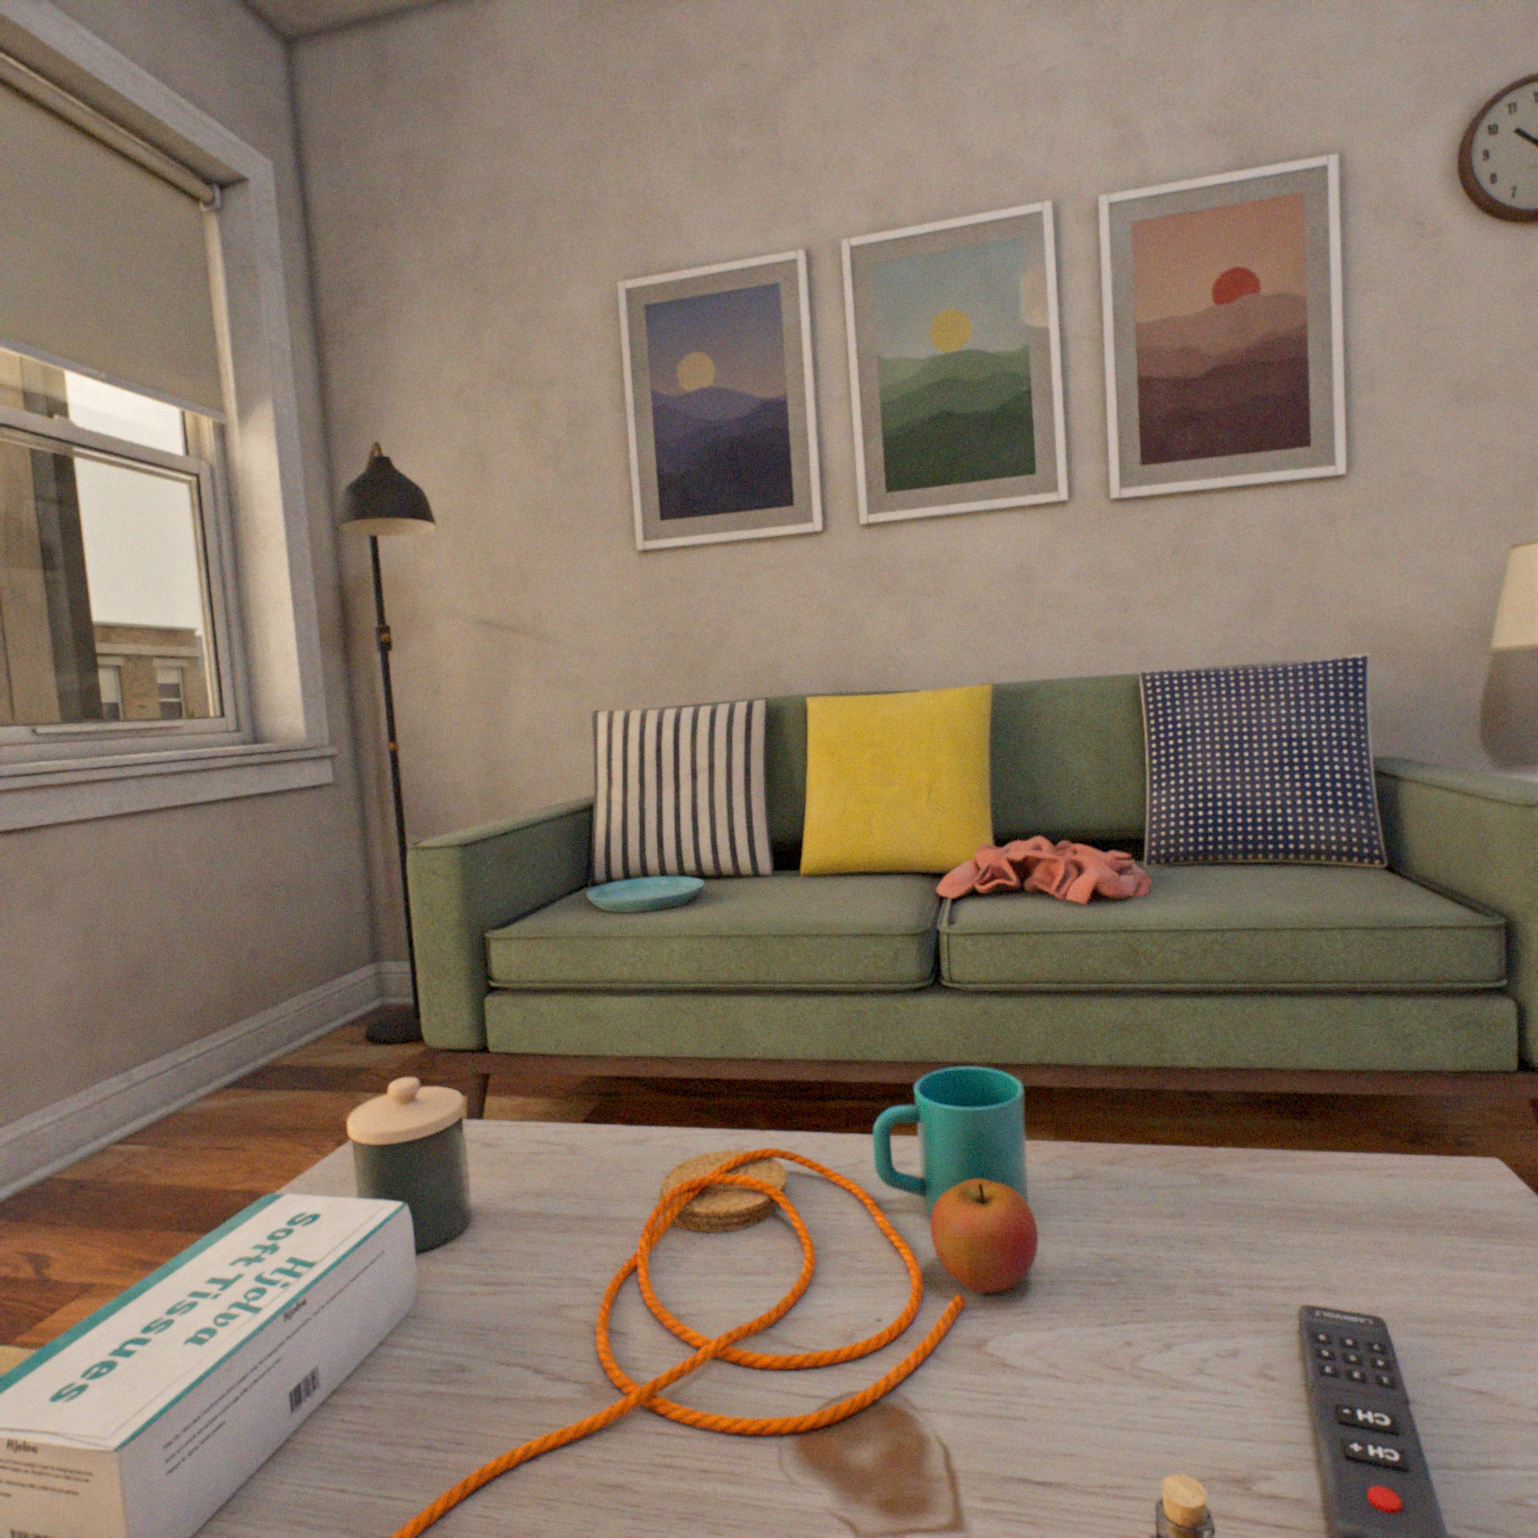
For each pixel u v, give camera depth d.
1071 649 2.484
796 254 2.547
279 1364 0.552
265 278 2.709
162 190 2.560
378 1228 0.644
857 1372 0.578
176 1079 2.281
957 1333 0.607
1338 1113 1.837
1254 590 2.374
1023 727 2.231
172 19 2.455
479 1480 0.510
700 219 2.621
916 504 2.529
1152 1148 0.826
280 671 2.769
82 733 2.299
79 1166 1.996
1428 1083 1.543
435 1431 0.555
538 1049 1.889
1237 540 2.374
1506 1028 1.498
